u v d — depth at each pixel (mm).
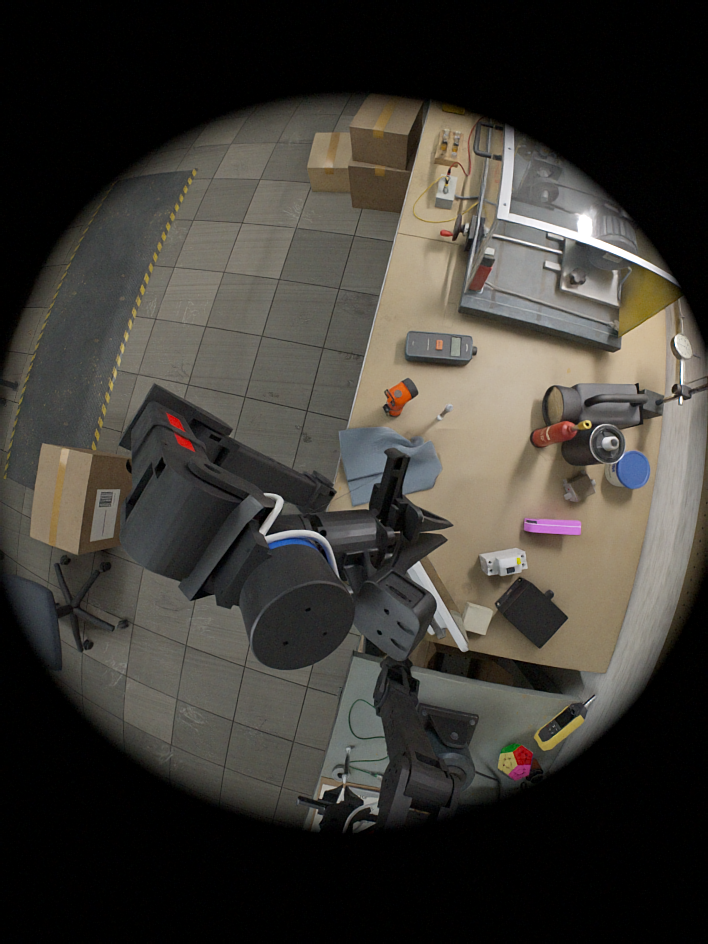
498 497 711
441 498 721
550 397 685
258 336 1673
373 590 208
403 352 751
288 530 225
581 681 749
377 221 1668
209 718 1554
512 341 732
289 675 1539
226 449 448
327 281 1664
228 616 1583
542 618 651
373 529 265
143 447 275
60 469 1330
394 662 656
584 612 676
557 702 701
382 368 752
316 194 1711
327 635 183
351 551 248
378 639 213
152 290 1751
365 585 212
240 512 202
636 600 659
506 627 689
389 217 1664
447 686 727
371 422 746
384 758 723
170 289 1741
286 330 1663
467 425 728
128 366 1727
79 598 1528
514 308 689
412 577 600
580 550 688
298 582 167
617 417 622
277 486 530
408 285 762
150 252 1771
